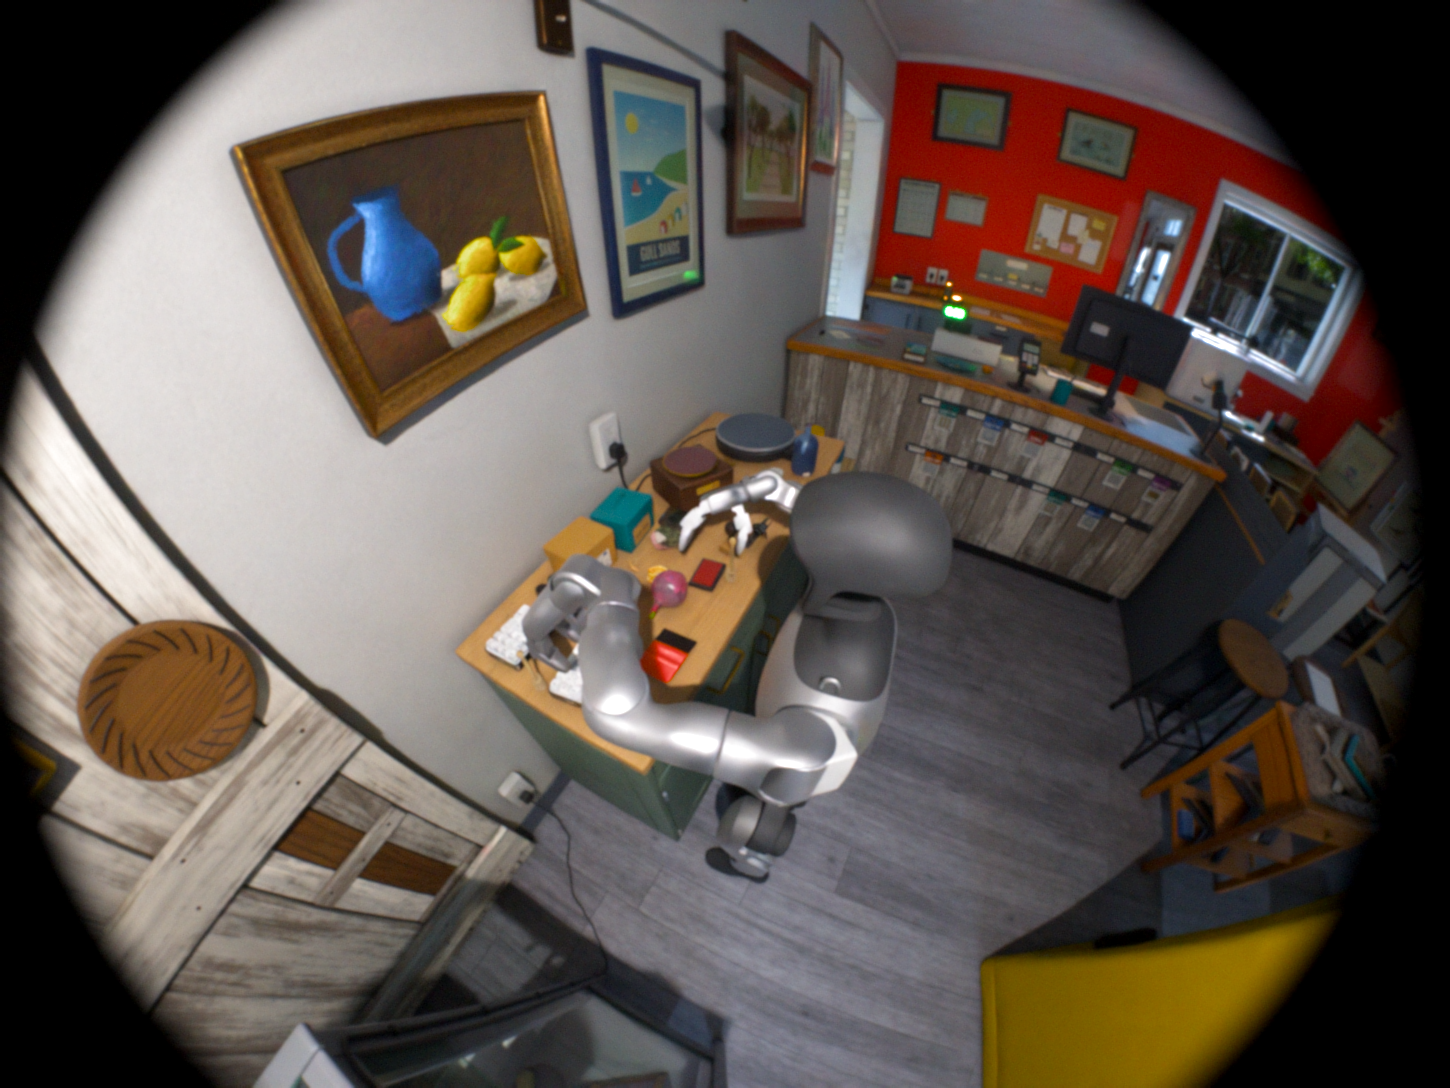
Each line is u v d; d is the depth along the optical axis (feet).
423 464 2.016
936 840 4.003
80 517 0.646
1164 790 3.652
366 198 1.181
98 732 0.712
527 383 2.440
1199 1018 0.951
